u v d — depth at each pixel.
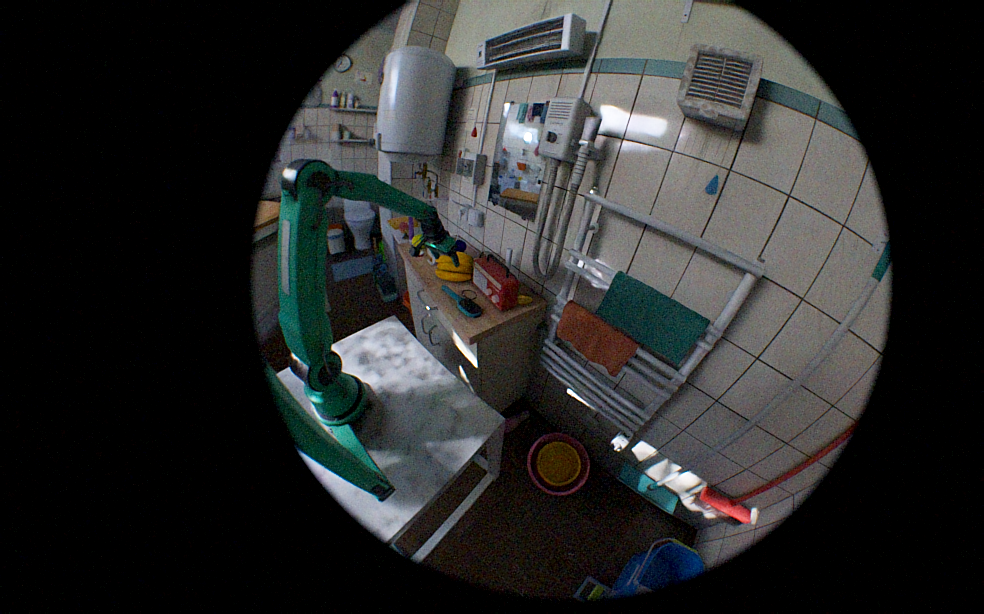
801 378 0.377
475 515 0.681
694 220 0.529
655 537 0.710
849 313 0.296
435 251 0.705
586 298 0.810
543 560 0.573
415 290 1.034
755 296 0.475
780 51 0.263
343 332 1.216
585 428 1.023
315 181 0.197
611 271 0.615
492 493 0.793
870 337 0.287
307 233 0.207
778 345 0.455
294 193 0.175
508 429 1.084
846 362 0.334
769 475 0.494
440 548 0.502
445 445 0.420
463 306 0.727
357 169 2.007
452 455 0.406
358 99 1.551
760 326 0.479
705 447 0.642
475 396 0.561
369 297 1.599
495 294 0.782
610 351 0.675
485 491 0.792
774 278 0.437
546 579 0.498
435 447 0.407
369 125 1.854
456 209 1.241
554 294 0.906
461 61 0.920
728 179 0.451
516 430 1.122
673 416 0.700
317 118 1.317
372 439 0.356
